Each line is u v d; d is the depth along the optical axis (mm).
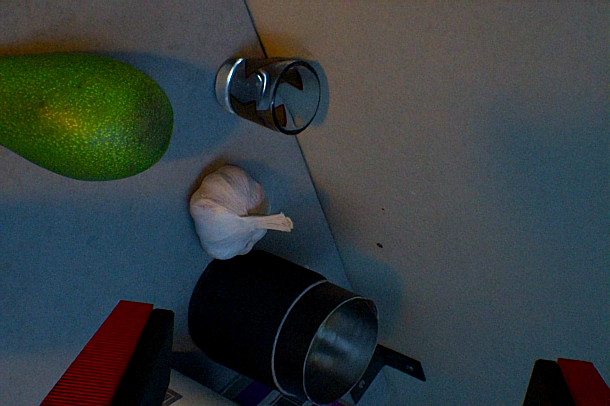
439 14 432
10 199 420
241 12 517
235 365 531
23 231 431
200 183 527
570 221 485
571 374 69
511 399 687
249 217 497
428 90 479
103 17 437
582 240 490
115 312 69
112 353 64
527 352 618
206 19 495
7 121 365
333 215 652
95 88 366
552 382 68
